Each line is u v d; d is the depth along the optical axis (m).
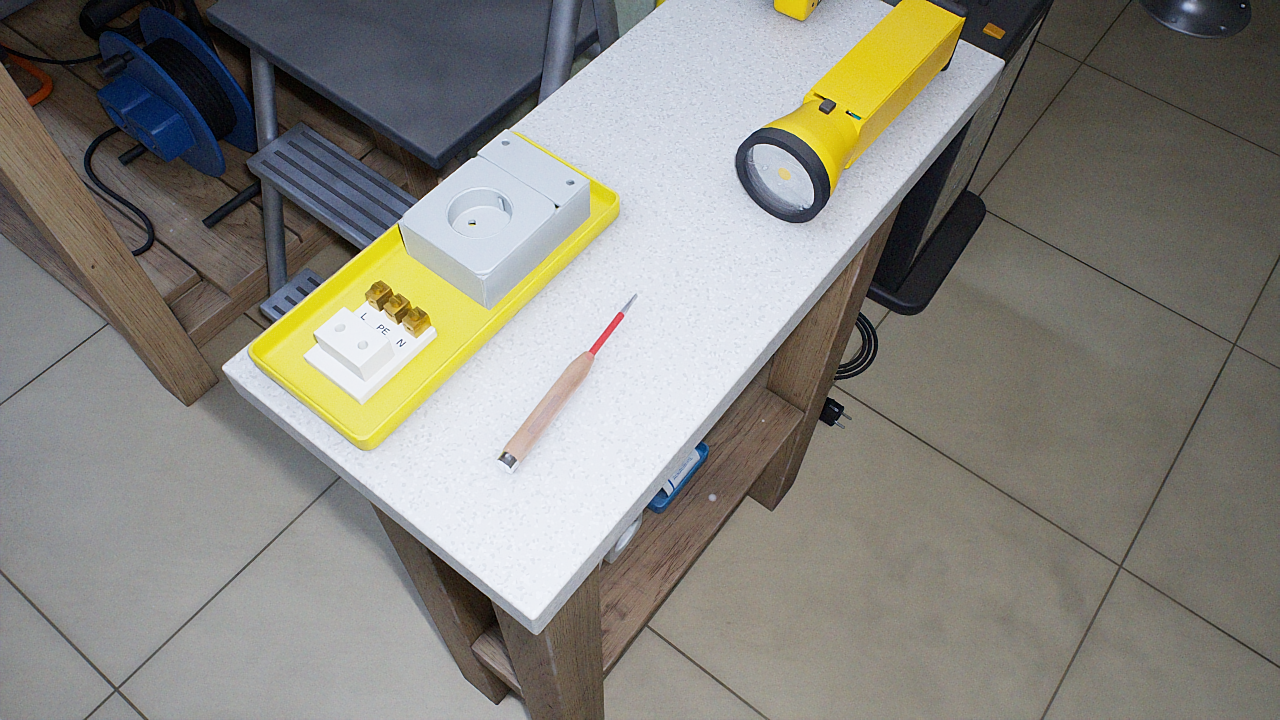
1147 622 1.309
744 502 1.381
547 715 0.965
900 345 1.538
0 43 1.474
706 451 1.065
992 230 1.674
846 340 1.059
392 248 0.620
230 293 1.370
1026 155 1.775
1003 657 1.276
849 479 1.407
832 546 1.351
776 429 1.107
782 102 0.711
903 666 1.264
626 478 0.543
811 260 0.632
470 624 0.944
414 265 0.615
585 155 0.675
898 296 1.553
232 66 1.609
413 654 1.249
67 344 1.481
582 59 1.214
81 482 1.360
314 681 1.227
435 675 1.236
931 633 1.289
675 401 0.571
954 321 1.567
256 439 1.406
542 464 0.546
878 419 1.463
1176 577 1.345
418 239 0.588
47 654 1.232
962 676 1.260
